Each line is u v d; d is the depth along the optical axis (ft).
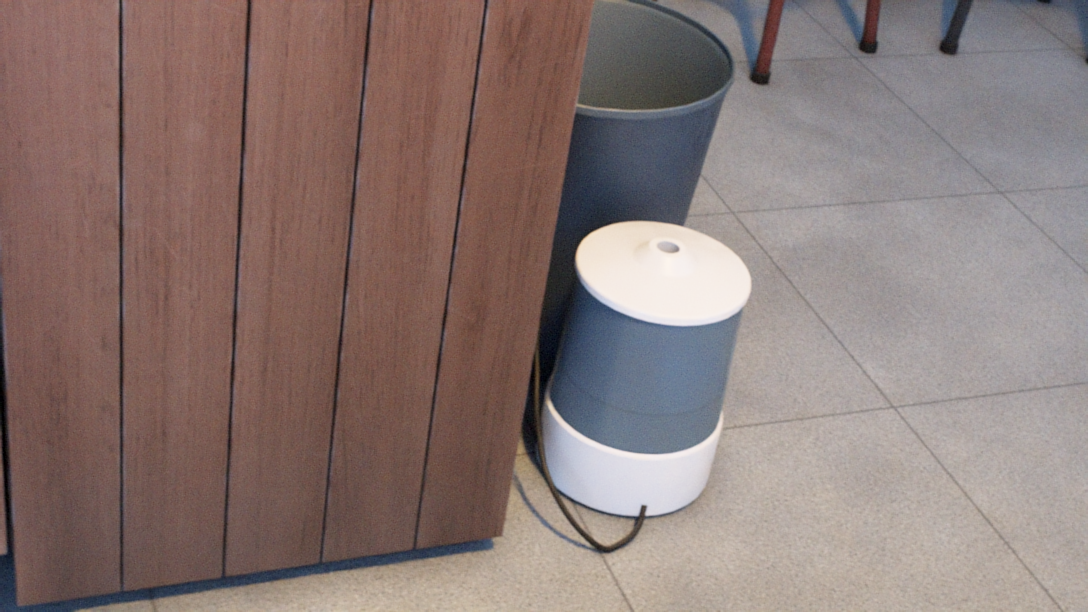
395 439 4.559
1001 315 6.468
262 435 4.389
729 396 5.784
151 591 4.649
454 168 4.106
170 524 4.459
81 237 3.859
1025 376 6.138
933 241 6.876
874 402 5.871
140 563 4.502
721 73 5.486
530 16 3.929
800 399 5.826
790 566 5.096
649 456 5.038
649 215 5.347
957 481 5.560
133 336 4.068
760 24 8.480
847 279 6.535
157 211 3.888
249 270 4.073
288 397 4.345
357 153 4.001
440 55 3.907
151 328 4.073
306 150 3.931
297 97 3.841
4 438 4.218
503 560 4.945
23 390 4.049
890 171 7.339
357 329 4.293
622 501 5.130
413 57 3.885
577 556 5.004
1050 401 6.025
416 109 3.970
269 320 4.181
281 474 4.491
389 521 4.733
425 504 4.743
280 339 4.227
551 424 5.174
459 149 4.079
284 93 3.823
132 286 3.984
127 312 4.022
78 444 4.200
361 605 4.714
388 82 3.901
